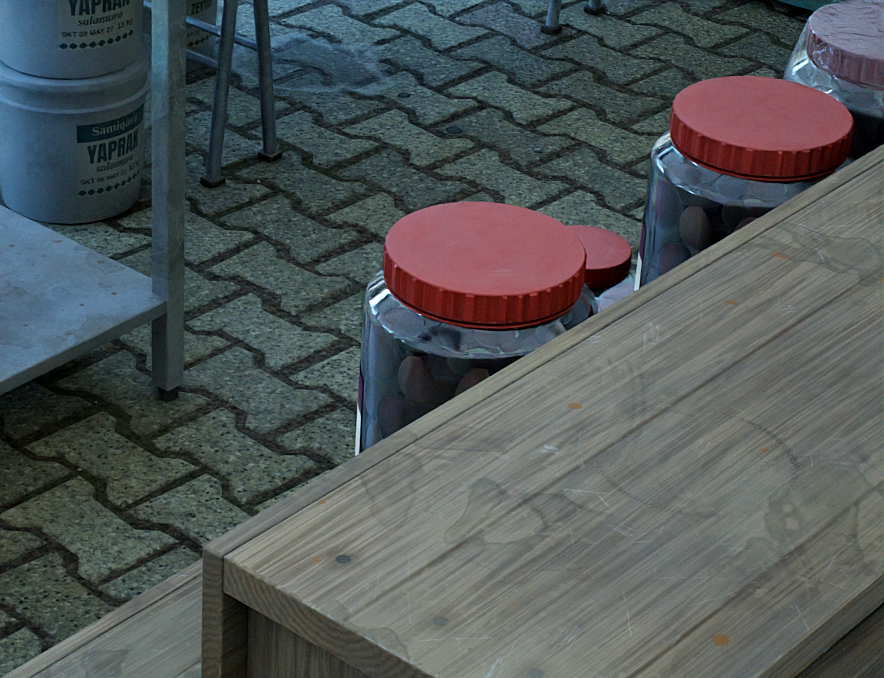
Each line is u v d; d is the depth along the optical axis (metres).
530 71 4.688
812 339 1.316
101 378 3.632
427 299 1.400
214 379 3.637
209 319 3.798
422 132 4.430
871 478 1.195
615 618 1.088
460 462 1.199
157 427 3.516
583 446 1.214
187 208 4.136
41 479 3.385
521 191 4.224
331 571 1.114
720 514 1.163
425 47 4.790
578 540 1.141
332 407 3.580
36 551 3.239
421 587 1.105
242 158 4.315
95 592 3.160
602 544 1.139
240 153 4.333
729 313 1.339
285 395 3.601
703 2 5.028
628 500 1.172
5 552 3.228
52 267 3.563
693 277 1.376
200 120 4.453
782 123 1.600
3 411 3.542
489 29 4.877
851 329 1.327
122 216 4.109
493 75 4.668
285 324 3.790
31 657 3.029
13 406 3.555
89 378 3.631
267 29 4.162
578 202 4.191
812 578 1.119
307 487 1.177
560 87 4.625
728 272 1.382
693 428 1.232
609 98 4.585
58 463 3.425
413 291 1.403
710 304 1.348
